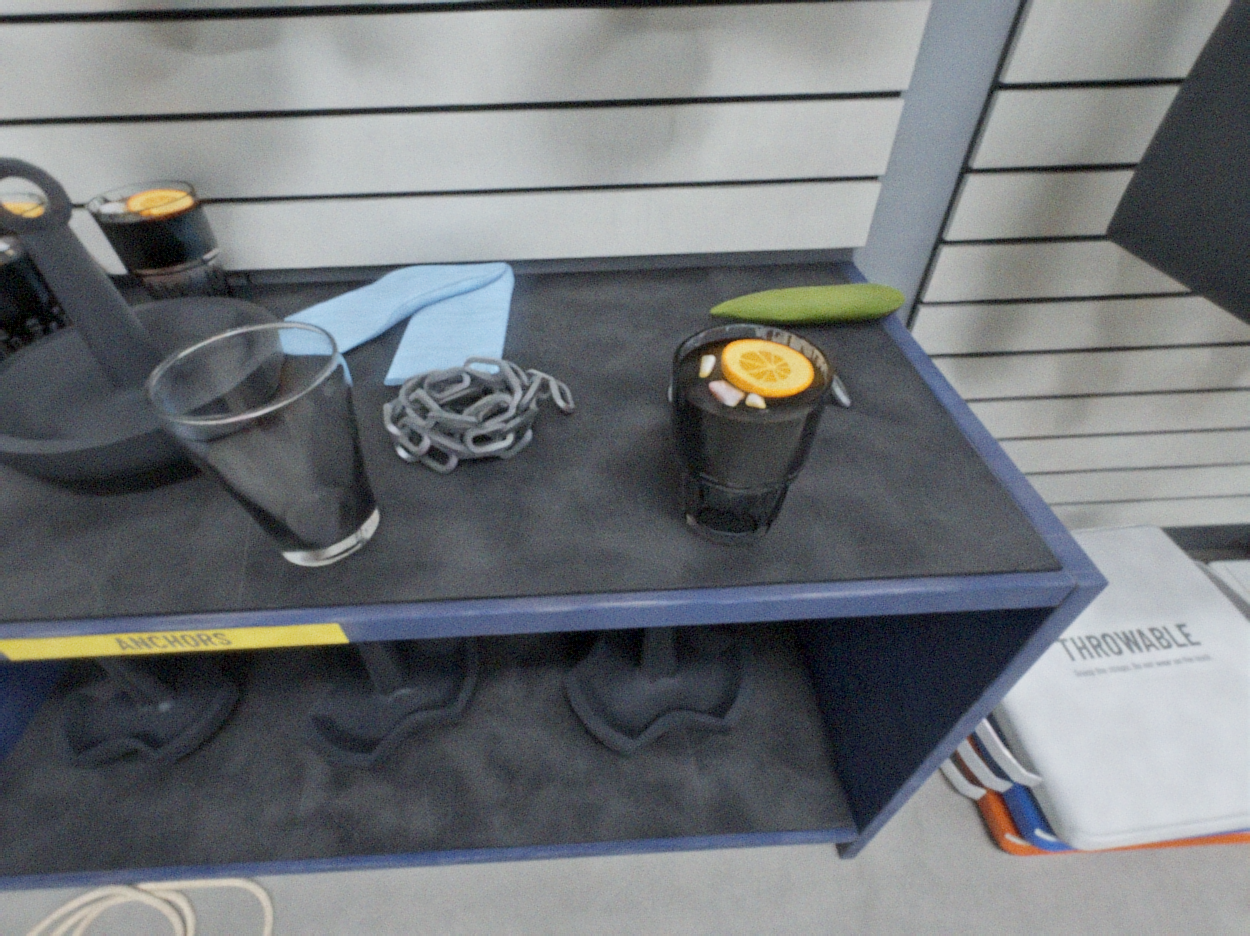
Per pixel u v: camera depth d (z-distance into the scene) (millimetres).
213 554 376
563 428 462
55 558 376
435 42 511
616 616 354
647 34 514
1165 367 786
